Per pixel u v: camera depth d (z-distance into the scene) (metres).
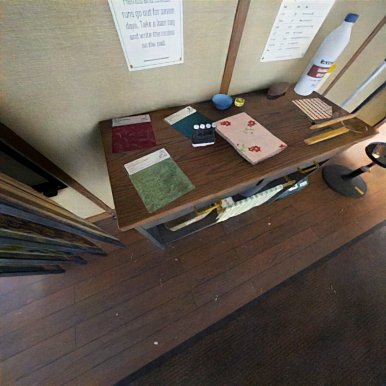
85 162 0.681
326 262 1.090
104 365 0.785
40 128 0.497
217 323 0.890
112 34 0.385
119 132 0.517
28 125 0.477
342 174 1.485
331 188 1.433
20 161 0.547
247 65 0.601
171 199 0.388
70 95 0.456
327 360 0.826
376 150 1.174
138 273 1.008
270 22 0.506
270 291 0.985
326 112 0.639
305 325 0.900
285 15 0.505
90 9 0.340
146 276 1.001
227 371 0.789
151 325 0.874
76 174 0.718
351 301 0.973
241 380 0.774
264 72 0.660
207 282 0.998
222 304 0.940
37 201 0.294
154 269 1.024
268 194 0.637
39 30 0.336
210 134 0.467
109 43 0.397
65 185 0.743
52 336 0.833
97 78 0.448
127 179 0.419
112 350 0.814
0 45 0.332
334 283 1.022
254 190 1.057
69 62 0.397
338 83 0.940
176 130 0.537
